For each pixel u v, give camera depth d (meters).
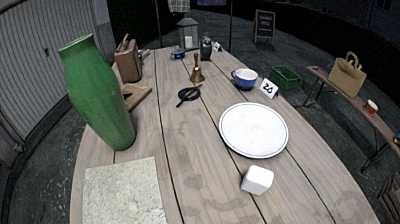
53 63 1.472
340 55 3.590
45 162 0.866
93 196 0.227
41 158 0.884
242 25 5.857
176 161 0.323
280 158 0.320
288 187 0.260
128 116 0.325
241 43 3.461
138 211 0.223
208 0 1.802
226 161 0.323
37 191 0.584
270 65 2.454
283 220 0.205
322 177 0.260
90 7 1.827
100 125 0.250
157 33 4.340
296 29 5.199
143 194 0.254
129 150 0.340
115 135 0.290
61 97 1.778
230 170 0.305
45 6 0.899
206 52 0.694
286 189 0.257
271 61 2.605
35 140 1.050
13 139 0.715
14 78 0.747
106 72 0.230
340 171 0.259
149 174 0.292
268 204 0.237
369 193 0.599
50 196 0.621
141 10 3.188
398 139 0.447
